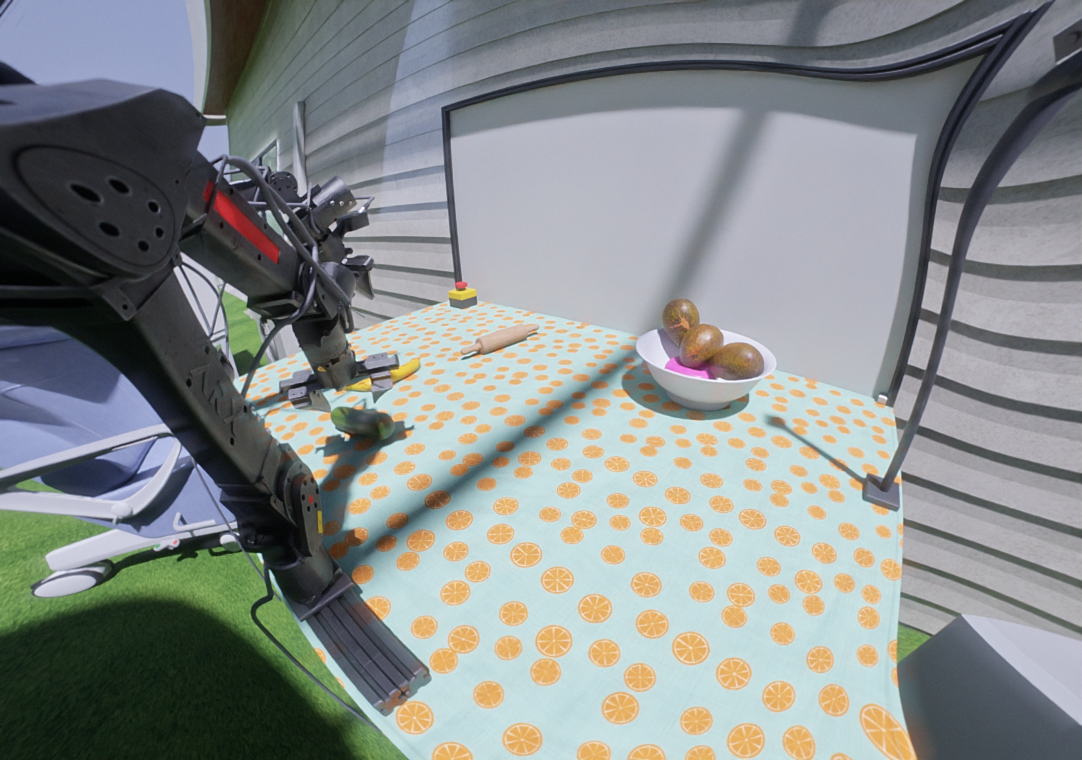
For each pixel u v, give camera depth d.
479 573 0.401
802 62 0.618
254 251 0.254
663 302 0.941
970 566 0.755
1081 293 0.501
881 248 0.590
